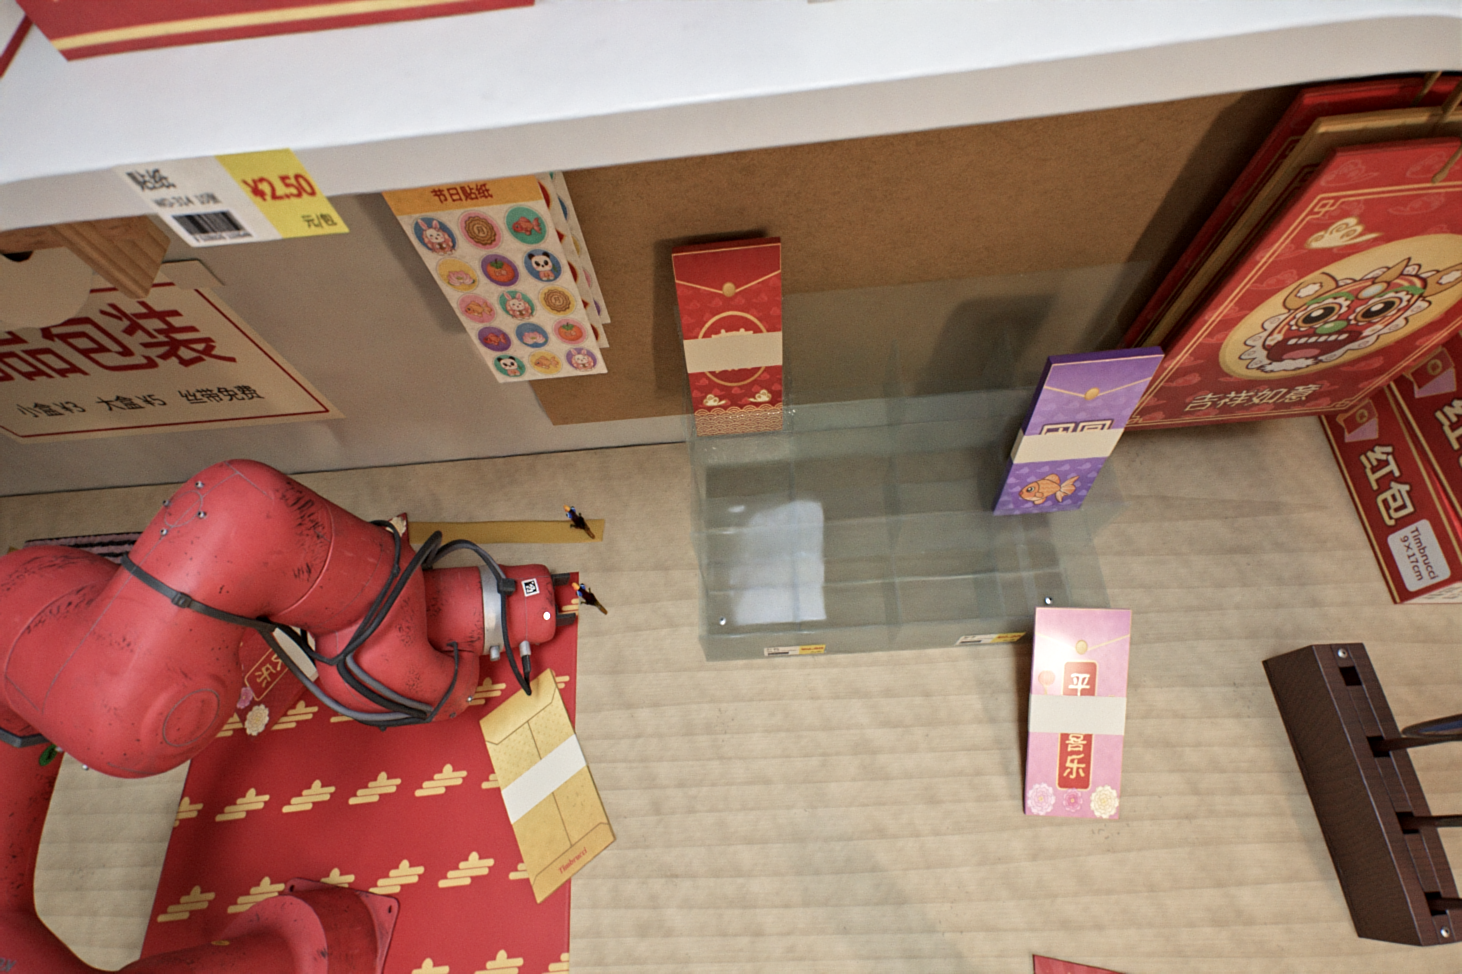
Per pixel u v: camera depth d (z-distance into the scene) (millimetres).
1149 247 497
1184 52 180
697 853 581
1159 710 590
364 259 502
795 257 495
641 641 661
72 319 545
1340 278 432
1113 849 552
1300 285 436
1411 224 394
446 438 730
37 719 323
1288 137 392
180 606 331
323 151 197
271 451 742
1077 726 551
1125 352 463
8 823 381
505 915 576
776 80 186
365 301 541
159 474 780
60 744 322
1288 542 637
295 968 500
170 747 338
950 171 433
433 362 613
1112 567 644
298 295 533
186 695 338
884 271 510
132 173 201
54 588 344
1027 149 421
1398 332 483
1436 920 464
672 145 198
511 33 207
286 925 519
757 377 541
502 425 711
